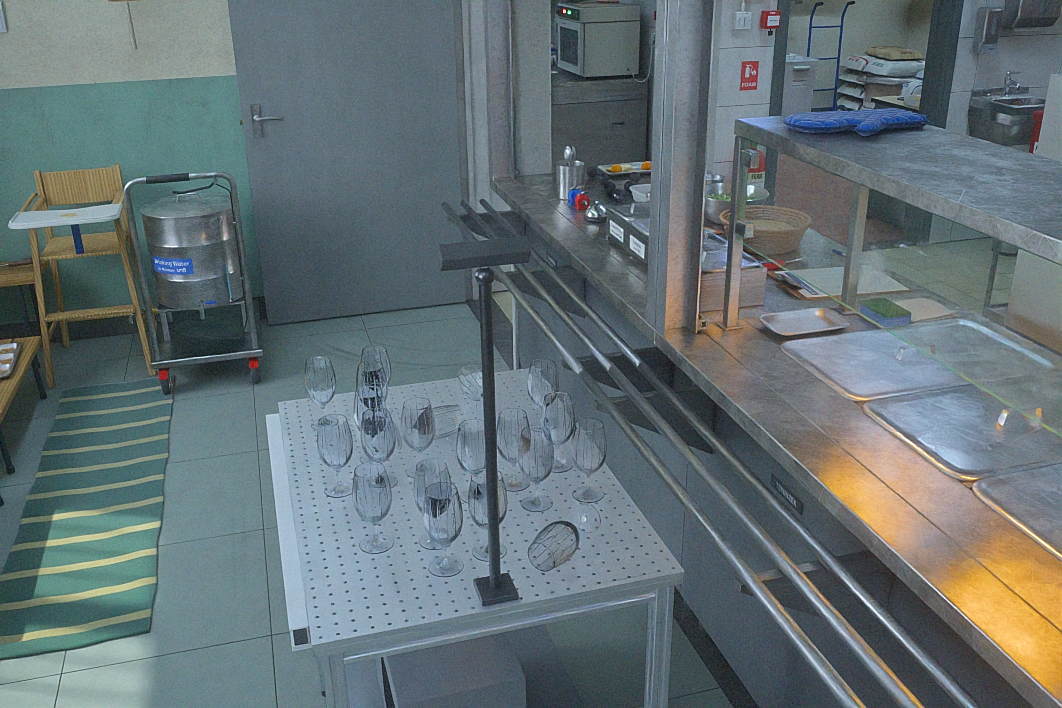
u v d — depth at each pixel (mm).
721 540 1690
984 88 5595
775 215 3038
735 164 2211
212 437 3791
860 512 1617
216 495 3400
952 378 2076
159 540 3152
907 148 1886
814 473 1734
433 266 4977
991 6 5420
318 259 4787
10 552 3084
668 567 1611
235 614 2804
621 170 3808
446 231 4927
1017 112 5304
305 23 4361
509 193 3587
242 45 4318
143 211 4108
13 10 4123
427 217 4870
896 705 1747
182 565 3025
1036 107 5327
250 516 3275
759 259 2842
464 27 4604
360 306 4943
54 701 2488
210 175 3800
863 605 1542
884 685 1375
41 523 3240
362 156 4661
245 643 2688
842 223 6355
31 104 4280
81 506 3336
